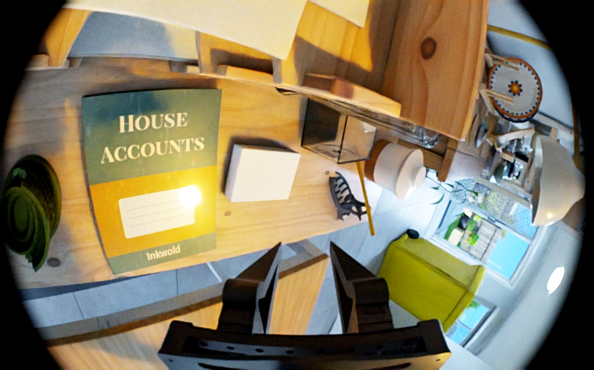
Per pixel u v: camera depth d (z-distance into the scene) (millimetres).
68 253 216
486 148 983
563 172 201
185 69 216
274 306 478
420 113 122
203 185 295
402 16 119
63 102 164
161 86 229
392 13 120
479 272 2537
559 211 214
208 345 114
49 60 85
